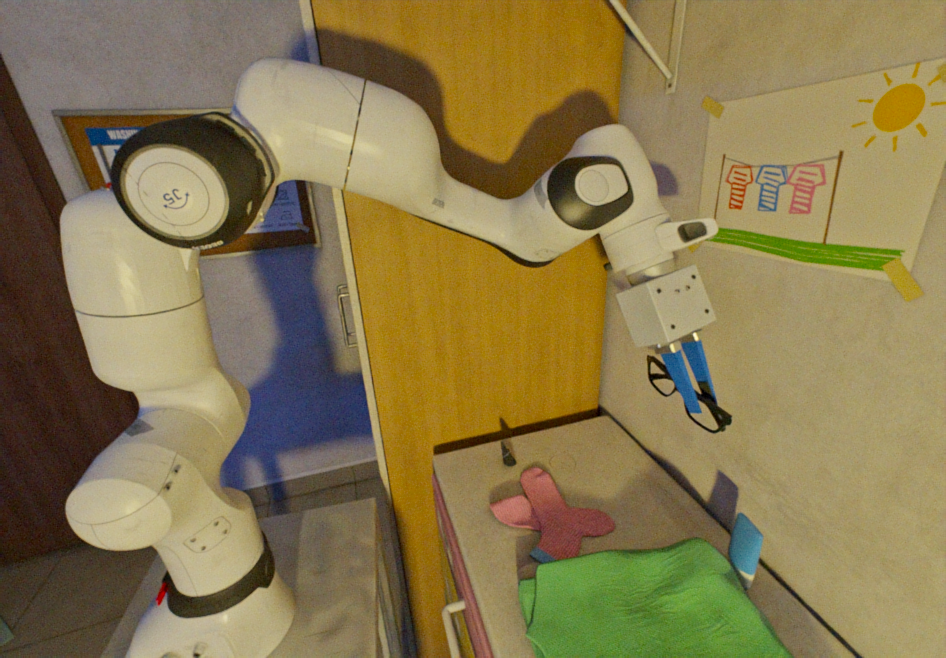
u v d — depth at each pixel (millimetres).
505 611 653
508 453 934
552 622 622
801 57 540
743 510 740
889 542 536
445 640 1309
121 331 431
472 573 714
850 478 564
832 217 531
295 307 1827
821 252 549
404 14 704
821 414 585
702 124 693
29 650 1563
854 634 598
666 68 722
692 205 739
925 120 440
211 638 592
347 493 2140
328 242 1770
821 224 544
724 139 657
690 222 528
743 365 692
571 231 513
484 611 657
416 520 1105
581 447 982
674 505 819
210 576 570
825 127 524
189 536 520
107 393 1746
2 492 1775
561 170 500
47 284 1559
